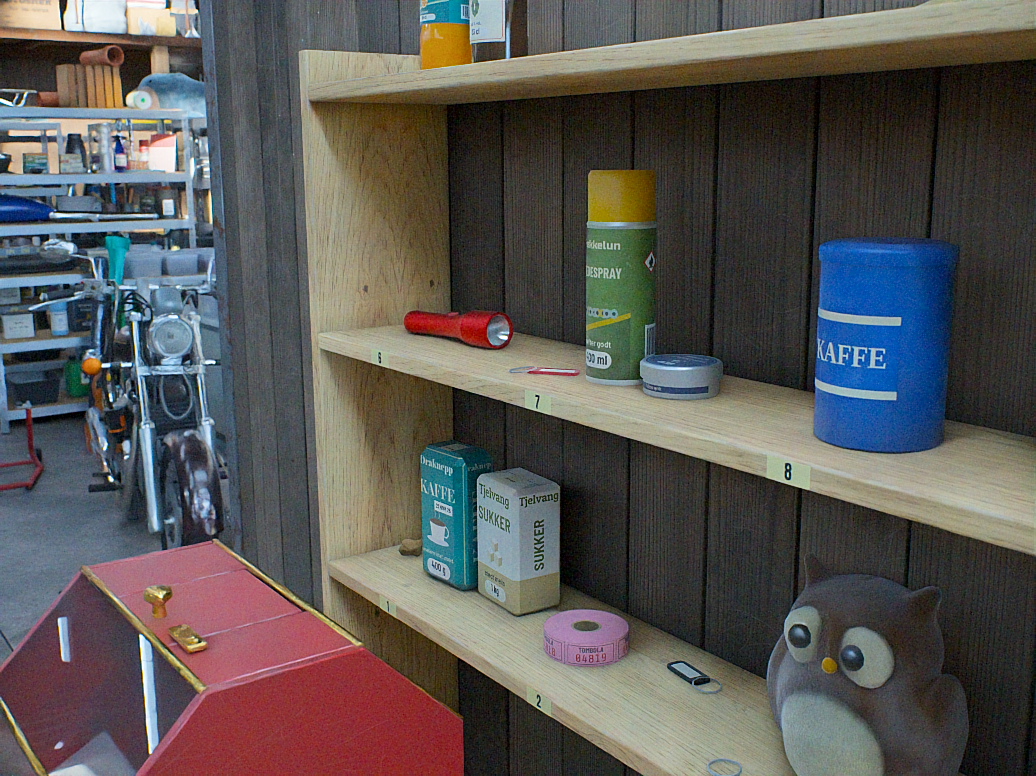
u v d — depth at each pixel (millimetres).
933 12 675
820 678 876
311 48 1771
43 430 6584
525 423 1424
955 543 939
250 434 2175
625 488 1278
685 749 1000
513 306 1413
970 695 945
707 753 993
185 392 4505
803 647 876
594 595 1349
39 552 4532
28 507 5122
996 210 873
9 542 4653
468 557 1351
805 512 1068
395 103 1423
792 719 894
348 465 1471
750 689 1111
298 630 890
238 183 2067
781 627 1111
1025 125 845
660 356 1053
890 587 877
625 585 1301
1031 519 672
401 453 1516
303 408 1964
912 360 808
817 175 1008
